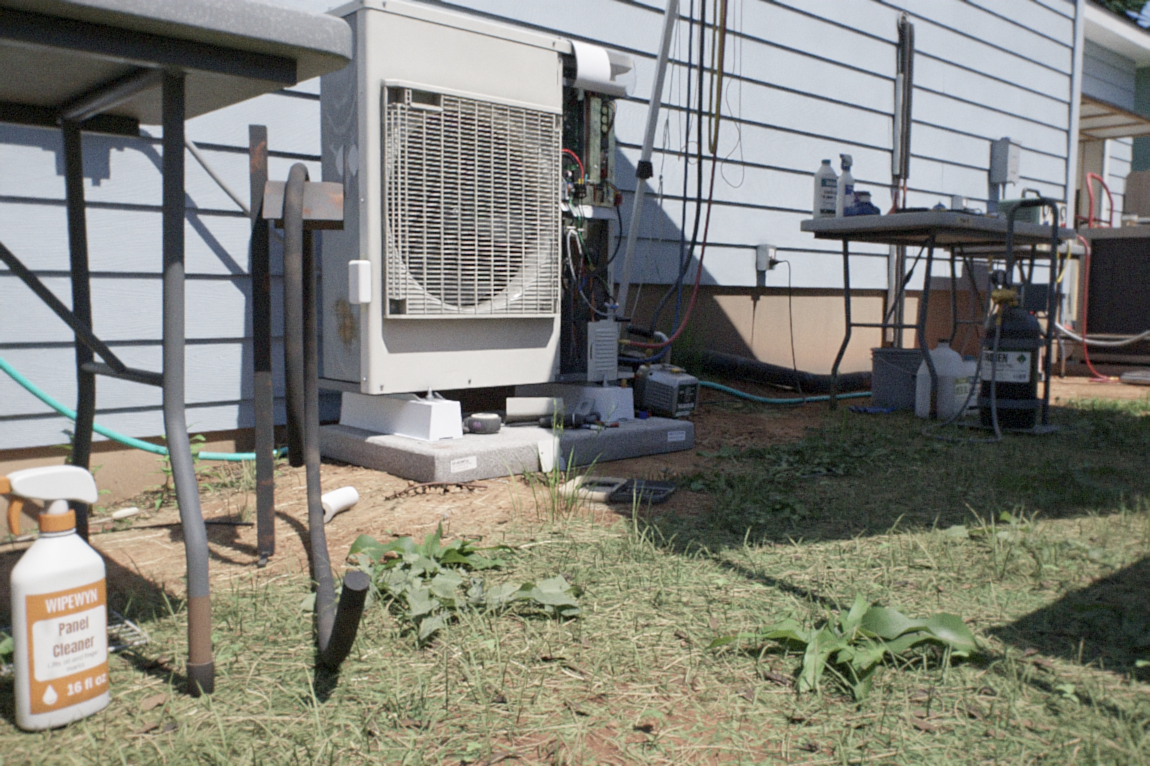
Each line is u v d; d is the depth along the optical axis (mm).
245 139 2757
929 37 5209
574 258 2878
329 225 1749
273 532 1658
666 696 1094
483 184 2776
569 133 2918
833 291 4813
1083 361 5828
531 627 1317
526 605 1412
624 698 1089
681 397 3143
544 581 1421
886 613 1211
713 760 945
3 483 954
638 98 3798
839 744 969
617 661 1198
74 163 1324
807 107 4530
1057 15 6252
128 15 912
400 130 2431
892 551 1727
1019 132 6002
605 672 1165
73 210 1324
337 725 1017
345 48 1065
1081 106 8271
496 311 2617
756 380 4219
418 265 2442
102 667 1031
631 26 3736
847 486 2312
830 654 1222
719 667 1181
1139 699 1100
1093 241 5689
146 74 1079
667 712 1051
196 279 2702
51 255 2448
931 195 5353
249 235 2791
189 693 1079
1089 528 1924
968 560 1674
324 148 2547
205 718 1028
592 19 3599
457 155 2496
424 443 2410
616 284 3810
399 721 958
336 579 1509
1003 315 3244
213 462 2787
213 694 1089
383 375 2450
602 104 2997
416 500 2130
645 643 1259
